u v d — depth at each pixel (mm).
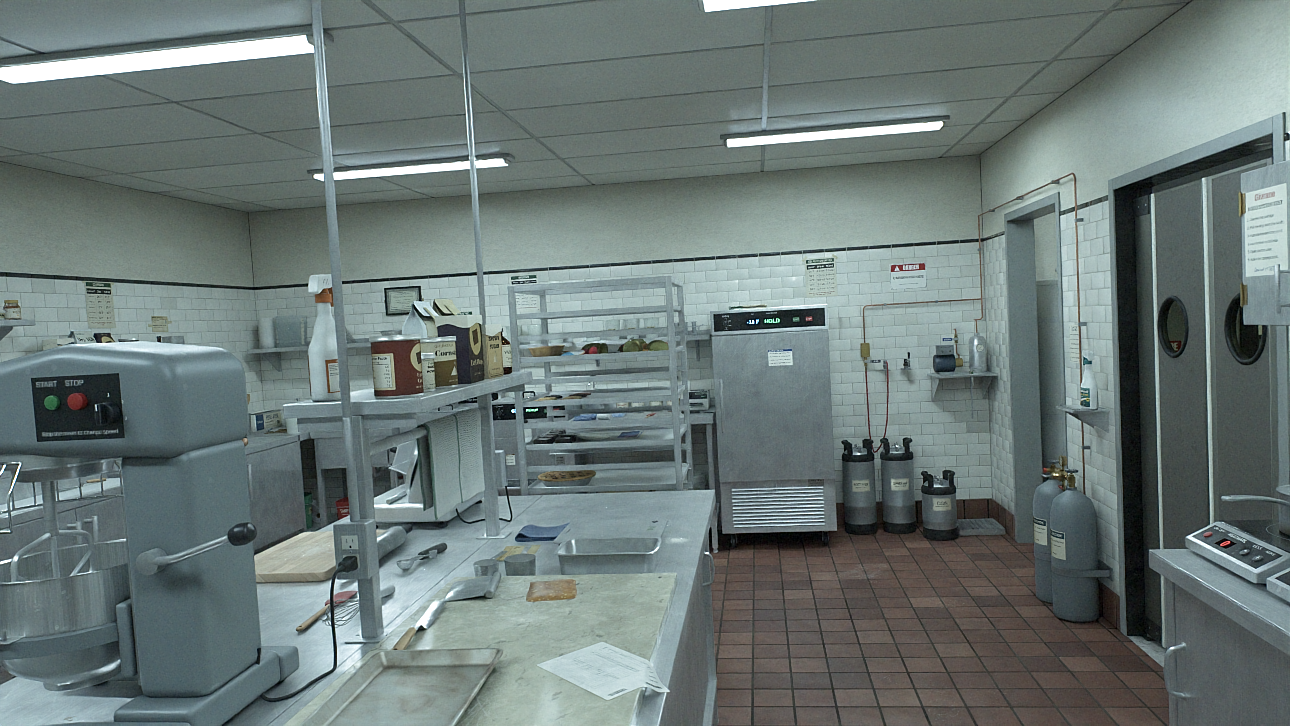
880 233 6044
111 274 5191
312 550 2491
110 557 1591
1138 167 3529
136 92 3407
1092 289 4070
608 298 6314
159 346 1423
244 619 1463
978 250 5936
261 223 6623
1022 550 5297
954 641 3923
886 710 3286
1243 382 2977
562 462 5915
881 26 3127
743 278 6181
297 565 2333
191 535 1347
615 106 4053
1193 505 3368
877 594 4633
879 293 6068
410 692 1440
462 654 1552
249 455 5317
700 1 2640
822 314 5416
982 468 6049
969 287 5987
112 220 5221
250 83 3375
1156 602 3731
